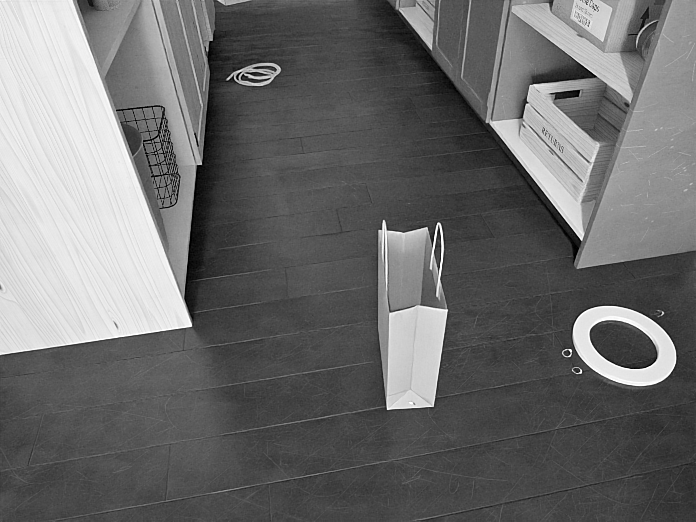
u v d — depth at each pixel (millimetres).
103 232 1104
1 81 863
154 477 1048
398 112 2209
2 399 1195
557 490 1004
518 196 1732
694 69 1087
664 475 1018
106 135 961
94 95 908
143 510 999
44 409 1173
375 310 1371
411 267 1173
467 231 1603
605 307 1336
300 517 982
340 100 2312
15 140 936
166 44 1477
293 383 1208
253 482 1035
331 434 1109
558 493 1000
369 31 2975
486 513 977
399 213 1681
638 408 1131
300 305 1392
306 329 1329
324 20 3146
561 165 1563
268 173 1882
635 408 1131
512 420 1120
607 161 1429
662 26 1011
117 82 1512
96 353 1290
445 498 1001
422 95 2326
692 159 1261
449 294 1406
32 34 824
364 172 1868
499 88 1815
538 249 1531
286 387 1201
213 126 2166
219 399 1182
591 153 1406
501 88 1816
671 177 1289
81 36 840
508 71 1777
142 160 1201
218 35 3006
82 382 1226
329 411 1151
